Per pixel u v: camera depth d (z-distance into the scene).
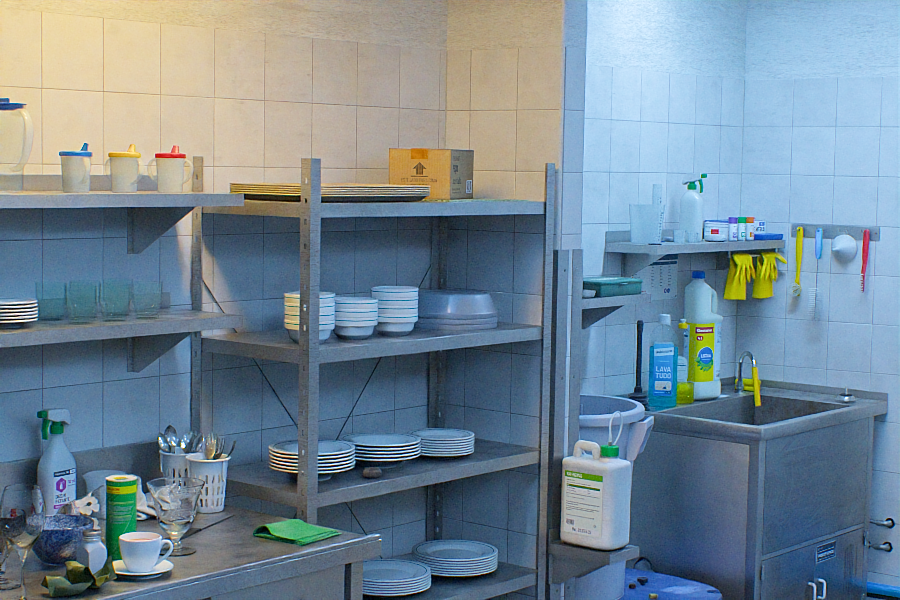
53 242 4.002
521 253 4.898
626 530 4.809
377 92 4.825
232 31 4.387
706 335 6.015
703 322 6.003
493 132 4.943
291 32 4.548
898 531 6.052
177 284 4.304
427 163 4.568
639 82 5.833
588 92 5.608
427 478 4.440
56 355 4.032
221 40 4.360
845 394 6.071
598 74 5.645
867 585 6.074
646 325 5.974
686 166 6.101
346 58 4.718
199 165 4.287
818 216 6.195
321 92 4.652
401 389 4.994
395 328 4.437
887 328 6.038
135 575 3.431
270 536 3.834
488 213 4.557
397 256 4.940
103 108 4.088
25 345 3.626
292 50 4.556
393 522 5.008
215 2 4.335
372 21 4.788
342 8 4.691
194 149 4.316
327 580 3.779
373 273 4.865
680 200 5.975
